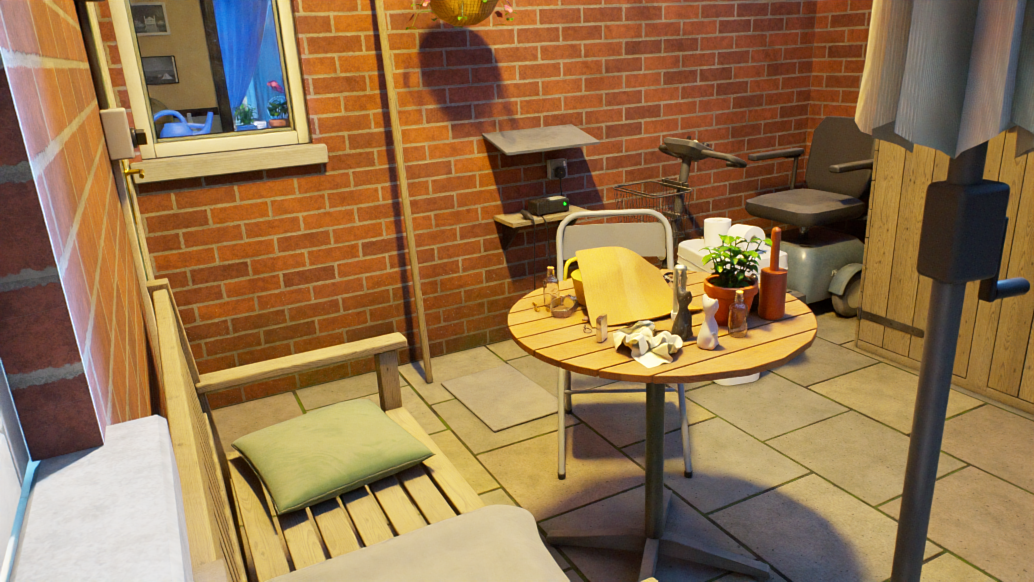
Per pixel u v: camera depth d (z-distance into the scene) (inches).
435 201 126.28
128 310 47.48
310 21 109.56
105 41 98.65
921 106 31.20
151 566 17.20
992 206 34.01
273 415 115.40
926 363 37.34
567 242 101.76
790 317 66.84
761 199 143.38
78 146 36.20
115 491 20.33
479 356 133.51
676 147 125.46
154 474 21.08
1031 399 103.47
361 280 124.05
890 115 32.57
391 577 52.66
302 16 108.88
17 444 20.89
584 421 108.59
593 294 68.04
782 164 160.75
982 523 81.79
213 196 109.97
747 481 91.81
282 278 117.92
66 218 25.35
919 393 38.09
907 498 39.92
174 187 107.24
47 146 24.36
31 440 21.87
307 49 110.42
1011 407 106.10
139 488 20.42
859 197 140.74
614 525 84.79
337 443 64.42
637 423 107.17
